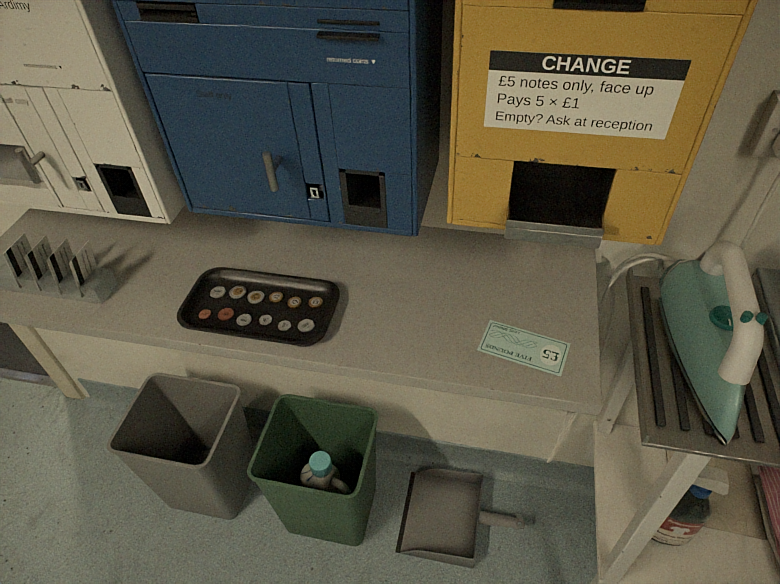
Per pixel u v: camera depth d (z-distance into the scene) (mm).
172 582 1488
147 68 719
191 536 1568
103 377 1781
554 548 1504
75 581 1500
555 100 634
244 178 814
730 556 1150
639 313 904
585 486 1604
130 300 964
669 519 1096
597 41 582
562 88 623
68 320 939
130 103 783
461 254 1007
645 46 576
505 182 725
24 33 721
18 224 1123
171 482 1446
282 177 798
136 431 1469
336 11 617
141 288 983
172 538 1567
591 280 949
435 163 915
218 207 866
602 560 1156
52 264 917
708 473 995
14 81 779
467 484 1633
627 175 682
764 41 728
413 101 673
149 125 830
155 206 894
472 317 905
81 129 814
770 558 1145
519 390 807
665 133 634
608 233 747
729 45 559
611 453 1315
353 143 733
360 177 851
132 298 967
